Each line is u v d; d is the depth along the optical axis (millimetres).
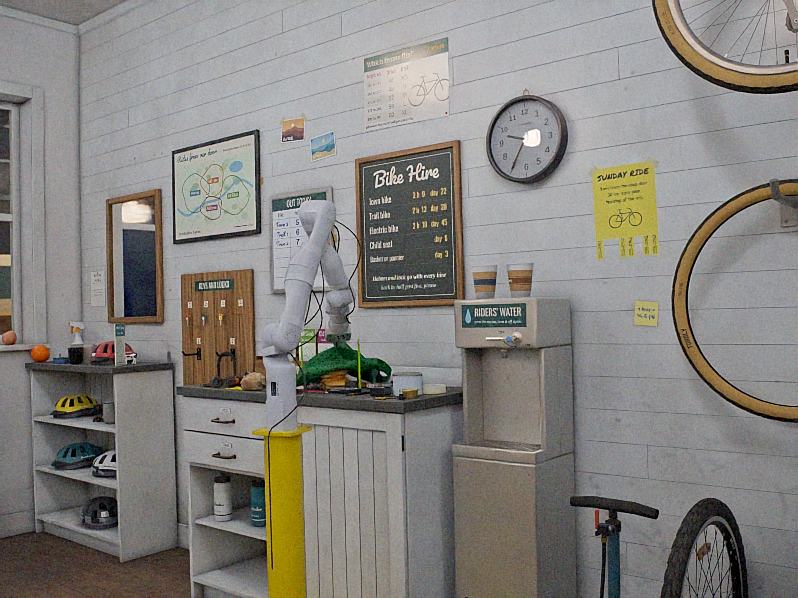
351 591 2635
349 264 3259
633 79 2483
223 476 3207
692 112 2366
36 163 4396
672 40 2035
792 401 2192
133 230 4239
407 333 3069
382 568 2548
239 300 3668
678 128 2394
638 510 2031
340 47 3285
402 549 2486
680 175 2392
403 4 3071
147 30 4178
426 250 2992
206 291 3826
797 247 2182
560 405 2518
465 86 2889
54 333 4473
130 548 3788
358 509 2612
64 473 4089
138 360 4238
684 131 2382
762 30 2233
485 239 2841
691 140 2369
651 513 2008
